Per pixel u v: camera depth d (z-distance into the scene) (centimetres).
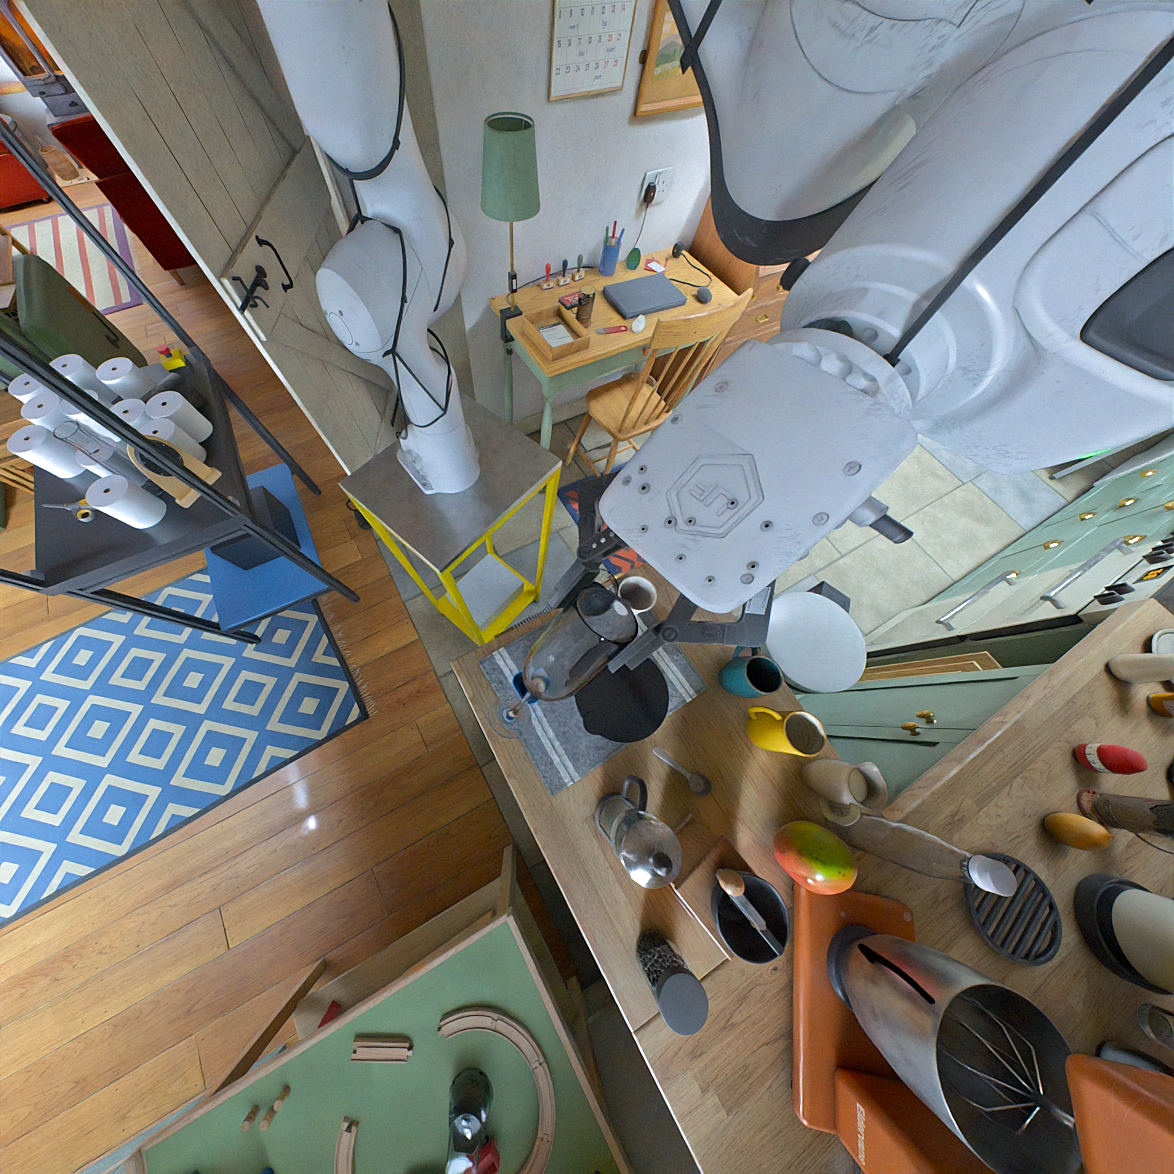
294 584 138.6
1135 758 53.8
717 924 37.6
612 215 120.6
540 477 71.4
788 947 49.3
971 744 61.5
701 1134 42.4
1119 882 51.4
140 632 153.0
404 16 68.7
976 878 36.3
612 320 121.7
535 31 78.1
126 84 54.9
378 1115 66.1
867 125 11.0
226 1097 66.1
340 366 122.5
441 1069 68.7
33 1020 108.5
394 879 125.9
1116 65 6.4
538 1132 65.2
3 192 256.0
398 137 27.5
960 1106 35.2
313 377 109.8
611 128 99.7
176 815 129.6
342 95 24.3
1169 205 6.7
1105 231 7.1
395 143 27.5
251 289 80.1
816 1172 41.4
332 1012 98.6
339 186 106.4
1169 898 52.4
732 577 13.9
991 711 70.0
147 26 57.3
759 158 13.4
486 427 75.5
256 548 132.1
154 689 144.9
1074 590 92.3
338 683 148.3
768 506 12.6
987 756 59.1
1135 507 127.7
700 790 55.5
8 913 117.3
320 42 22.2
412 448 63.1
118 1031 108.6
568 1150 65.2
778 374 11.7
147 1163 62.5
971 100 7.9
